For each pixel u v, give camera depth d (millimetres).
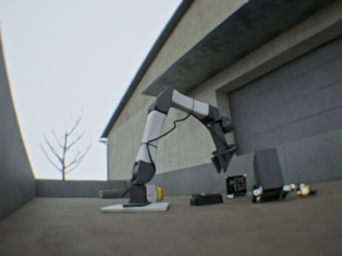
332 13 2661
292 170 1319
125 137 9276
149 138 819
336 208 287
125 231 324
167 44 6896
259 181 606
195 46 3809
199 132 5212
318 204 365
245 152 4548
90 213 626
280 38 3473
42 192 2936
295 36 3217
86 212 658
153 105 865
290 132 3692
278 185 558
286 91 3792
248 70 4085
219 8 4883
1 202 370
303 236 185
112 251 205
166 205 696
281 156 1402
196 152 5242
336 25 2692
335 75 2989
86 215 565
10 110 441
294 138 3612
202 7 5459
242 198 893
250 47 3867
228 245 203
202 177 2076
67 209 764
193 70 4629
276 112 3968
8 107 411
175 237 266
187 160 5512
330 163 1105
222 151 973
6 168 431
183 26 6179
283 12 2933
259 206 512
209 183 1987
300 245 160
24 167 920
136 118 8442
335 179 1067
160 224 385
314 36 2981
